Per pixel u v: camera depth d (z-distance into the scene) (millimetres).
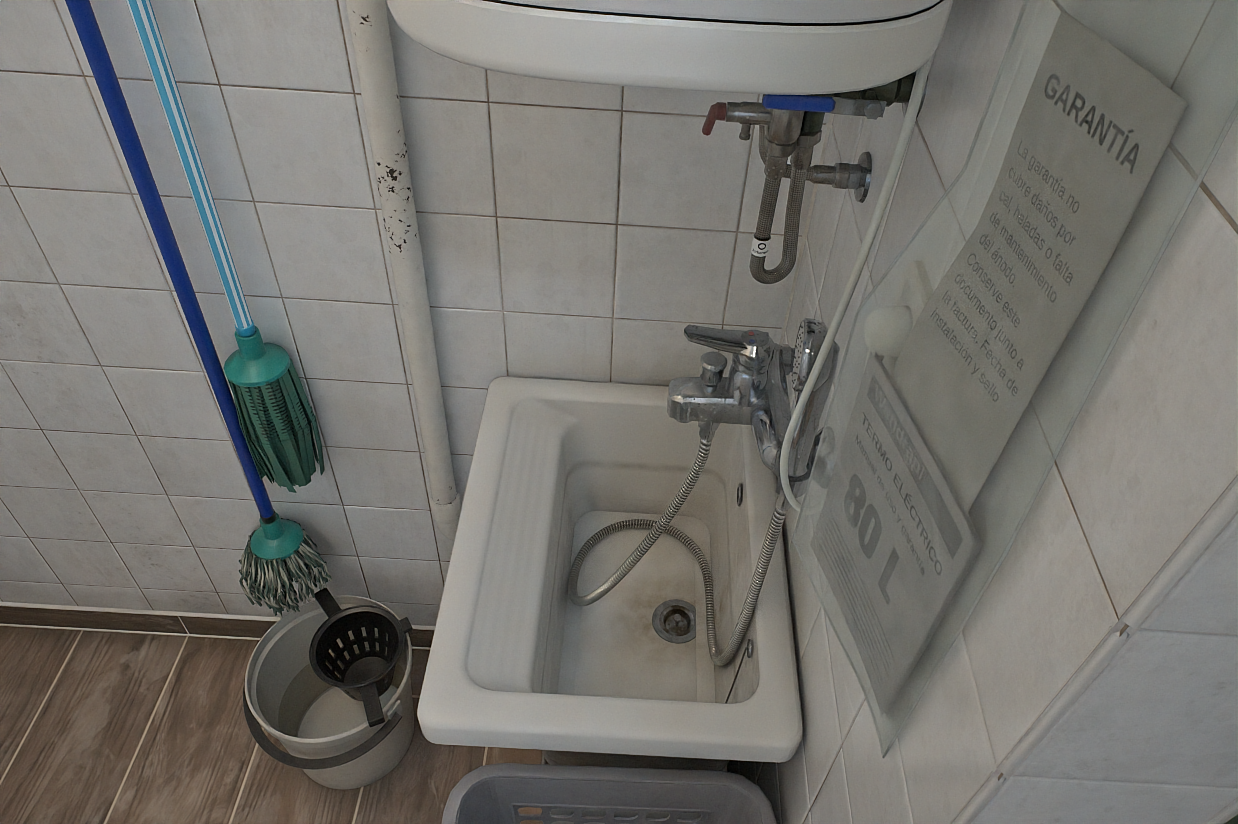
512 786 1033
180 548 1637
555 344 1252
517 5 490
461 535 1080
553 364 1280
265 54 968
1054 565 433
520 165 1054
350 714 1731
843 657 812
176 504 1543
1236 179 318
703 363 923
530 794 1046
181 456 1451
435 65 970
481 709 925
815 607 936
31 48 971
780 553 1086
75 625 1827
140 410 1376
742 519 1170
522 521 1133
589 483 1375
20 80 998
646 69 504
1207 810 504
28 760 1642
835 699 836
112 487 1515
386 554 1630
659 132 1018
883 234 765
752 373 912
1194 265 338
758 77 506
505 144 1035
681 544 1379
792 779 998
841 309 692
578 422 1290
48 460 1470
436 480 1396
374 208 1105
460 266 1161
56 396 1360
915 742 611
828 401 932
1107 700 416
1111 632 378
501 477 1157
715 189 1068
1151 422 360
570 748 936
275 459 1306
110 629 1834
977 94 569
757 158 1037
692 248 1130
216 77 990
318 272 1176
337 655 1593
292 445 1313
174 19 944
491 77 978
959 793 531
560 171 1058
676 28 487
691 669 1229
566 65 505
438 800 1630
